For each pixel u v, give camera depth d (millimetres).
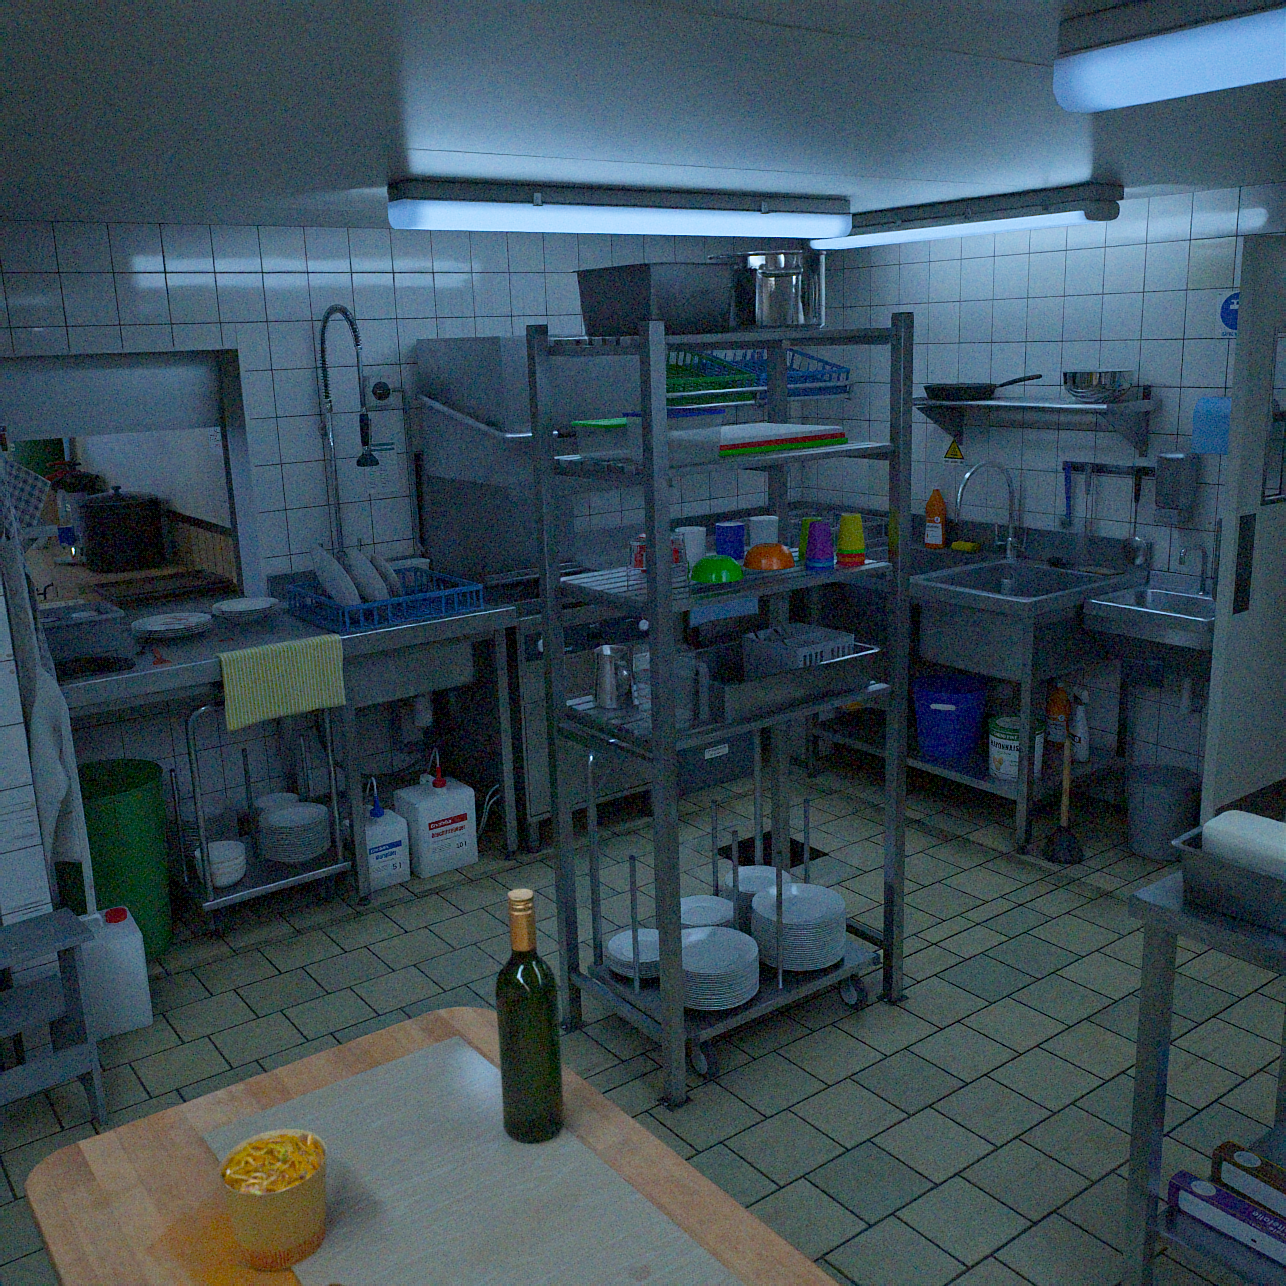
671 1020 2981
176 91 1994
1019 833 4390
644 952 3375
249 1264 1337
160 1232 1398
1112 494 4622
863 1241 2571
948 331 5097
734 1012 3158
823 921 3290
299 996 3613
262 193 3367
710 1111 3016
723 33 1730
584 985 3301
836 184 3619
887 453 3119
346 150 2665
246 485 4431
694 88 2115
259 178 3063
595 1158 1493
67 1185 1482
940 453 5233
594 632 4517
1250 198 4047
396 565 4628
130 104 2087
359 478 4615
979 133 2731
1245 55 1529
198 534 5305
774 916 3349
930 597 4485
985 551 5105
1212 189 4148
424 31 1661
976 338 4992
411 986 3648
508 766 4424
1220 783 3957
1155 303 4365
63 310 3941
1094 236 4509
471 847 4469
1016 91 2245
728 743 5168
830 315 5603
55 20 1543
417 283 4620
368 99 2114
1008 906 4019
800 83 2103
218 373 4460
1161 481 4353
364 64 1846
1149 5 1611
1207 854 2041
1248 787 4068
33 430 4173
